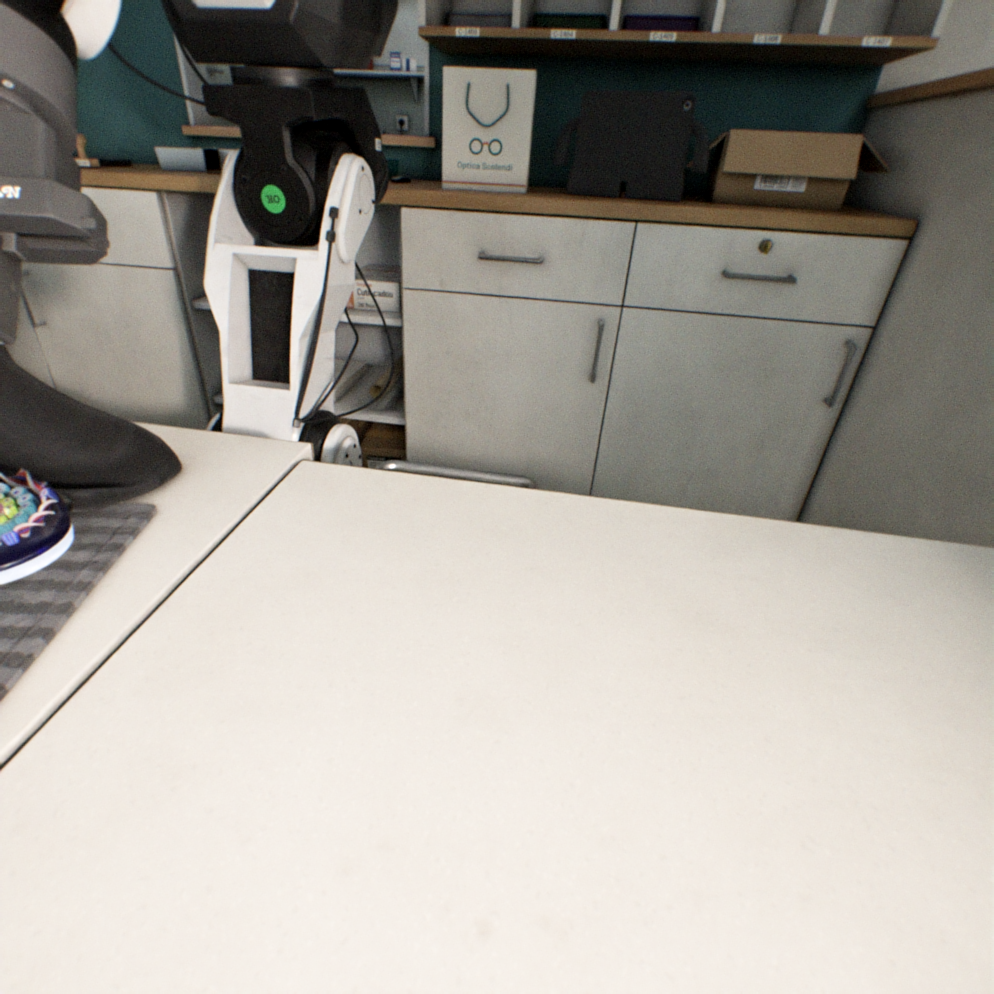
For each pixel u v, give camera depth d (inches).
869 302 45.90
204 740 9.51
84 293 57.54
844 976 7.14
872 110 52.51
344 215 26.94
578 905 7.67
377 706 10.24
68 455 15.45
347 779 9.04
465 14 51.22
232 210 28.25
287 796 8.76
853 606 13.17
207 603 12.30
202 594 12.53
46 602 11.87
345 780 9.02
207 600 12.38
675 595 13.22
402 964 7.03
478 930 7.37
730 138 46.60
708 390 51.70
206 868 7.85
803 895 7.91
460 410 56.96
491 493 16.78
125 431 15.96
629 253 47.08
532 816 8.67
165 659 10.93
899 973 7.19
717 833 8.58
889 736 10.19
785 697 10.83
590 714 10.30
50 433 14.64
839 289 45.79
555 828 8.53
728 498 56.80
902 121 47.00
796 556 14.76
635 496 58.49
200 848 8.06
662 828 8.61
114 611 11.97
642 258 47.11
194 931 7.22
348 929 7.32
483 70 45.87
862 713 10.59
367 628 11.87
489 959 7.12
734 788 9.21
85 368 62.14
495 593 12.99
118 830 8.22
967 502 33.97
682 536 15.30
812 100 53.61
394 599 12.67
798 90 53.42
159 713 9.91
